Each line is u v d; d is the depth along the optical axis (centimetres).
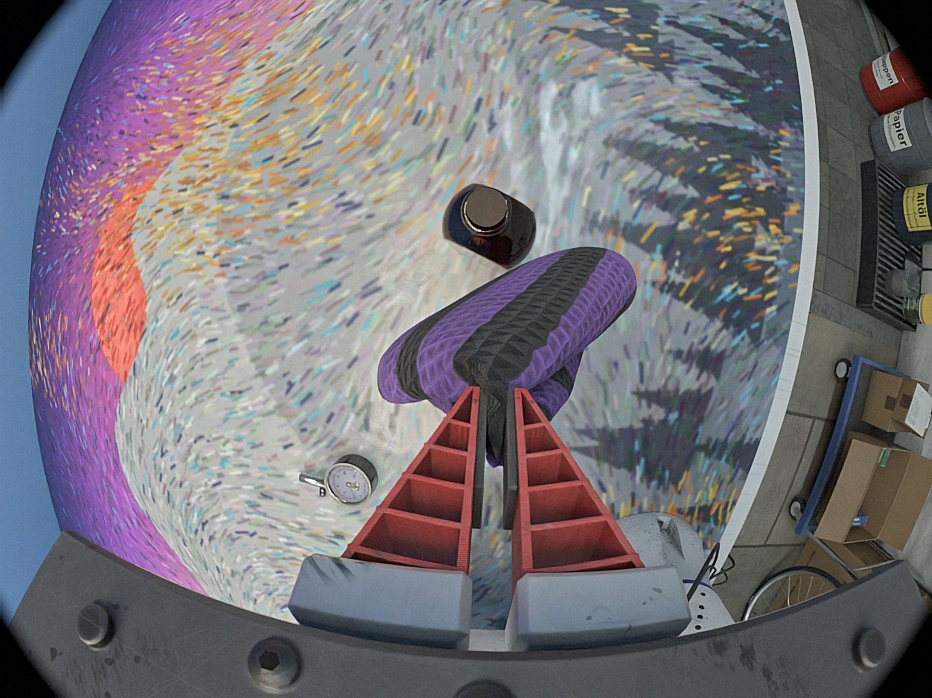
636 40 34.1
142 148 41.1
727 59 33.0
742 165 35.3
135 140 41.0
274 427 44.7
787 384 38.6
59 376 49.0
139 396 46.7
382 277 40.9
